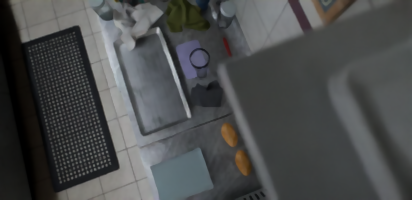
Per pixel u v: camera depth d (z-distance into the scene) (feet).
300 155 0.623
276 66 0.671
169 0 3.701
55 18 6.870
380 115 0.577
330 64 0.673
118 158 6.090
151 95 3.388
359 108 0.572
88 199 5.895
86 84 6.448
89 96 6.383
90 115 6.281
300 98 0.653
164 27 3.611
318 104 0.650
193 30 3.601
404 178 0.548
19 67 6.576
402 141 0.564
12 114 5.798
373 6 1.137
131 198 5.898
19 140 5.722
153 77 3.441
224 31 3.597
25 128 6.243
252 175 3.183
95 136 6.171
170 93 3.394
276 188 0.607
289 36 2.074
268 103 0.650
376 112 0.578
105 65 6.586
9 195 4.946
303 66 0.671
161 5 3.684
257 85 0.661
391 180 0.491
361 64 0.552
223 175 3.183
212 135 3.289
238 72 0.668
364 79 0.588
